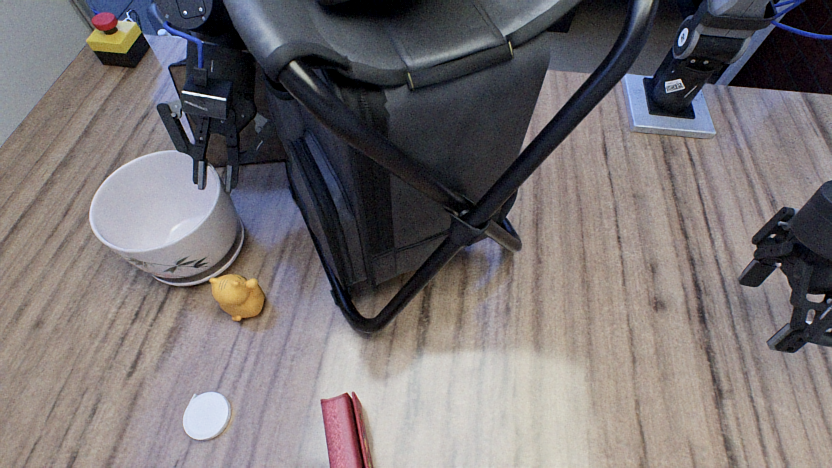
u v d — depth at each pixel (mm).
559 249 619
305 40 238
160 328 555
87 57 838
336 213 373
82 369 527
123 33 791
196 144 507
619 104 776
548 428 495
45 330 553
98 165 696
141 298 576
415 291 447
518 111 355
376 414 502
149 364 531
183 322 559
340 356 537
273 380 522
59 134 731
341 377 524
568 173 692
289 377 524
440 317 564
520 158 340
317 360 534
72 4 813
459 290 585
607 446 486
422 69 288
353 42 277
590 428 495
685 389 518
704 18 602
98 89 790
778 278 596
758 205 661
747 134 739
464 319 563
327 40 264
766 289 588
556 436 491
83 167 694
